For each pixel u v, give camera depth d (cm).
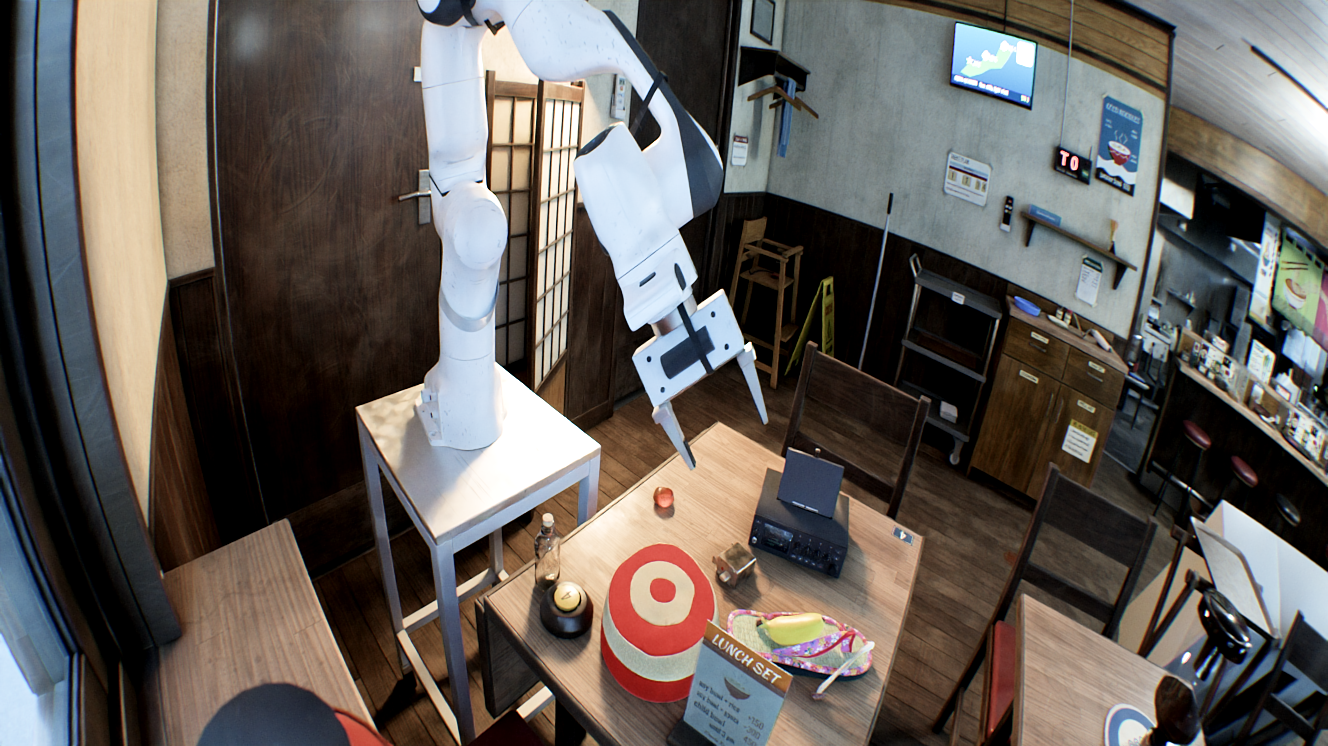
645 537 82.5
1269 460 119.1
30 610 13.1
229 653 27.6
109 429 20.3
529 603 67.8
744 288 358.8
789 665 60.6
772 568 78.6
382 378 152.1
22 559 10.9
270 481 124.9
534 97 167.1
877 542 84.9
